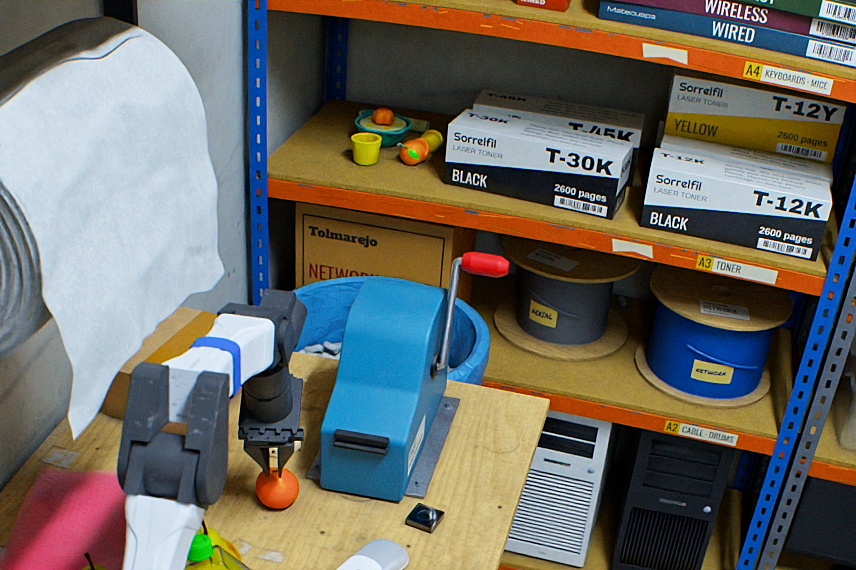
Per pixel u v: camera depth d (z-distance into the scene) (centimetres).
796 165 203.5
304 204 215.0
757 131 204.4
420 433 154.4
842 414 237.1
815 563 271.7
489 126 200.7
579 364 234.7
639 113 215.4
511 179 203.5
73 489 146.0
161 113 107.1
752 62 174.2
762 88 199.4
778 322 217.4
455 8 178.1
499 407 170.3
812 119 201.0
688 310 216.7
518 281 260.0
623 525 249.8
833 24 170.6
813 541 255.2
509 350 236.1
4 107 89.0
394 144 220.7
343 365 146.9
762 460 283.5
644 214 200.2
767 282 200.8
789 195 192.2
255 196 209.1
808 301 248.0
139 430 100.3
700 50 174.7
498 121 203.3
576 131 203.3
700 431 225.7
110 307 99.9
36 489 142.8
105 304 99.2
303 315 131.0
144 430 100.3
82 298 96.4
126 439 100.4
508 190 205.2
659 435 232.0
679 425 225.8
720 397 228.7
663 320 225.5
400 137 217.6
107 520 142.5
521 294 239.0
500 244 259.8
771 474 228.7
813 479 244.0
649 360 234.6
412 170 211.9
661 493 242.1
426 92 237.6
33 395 150.9
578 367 233.8
